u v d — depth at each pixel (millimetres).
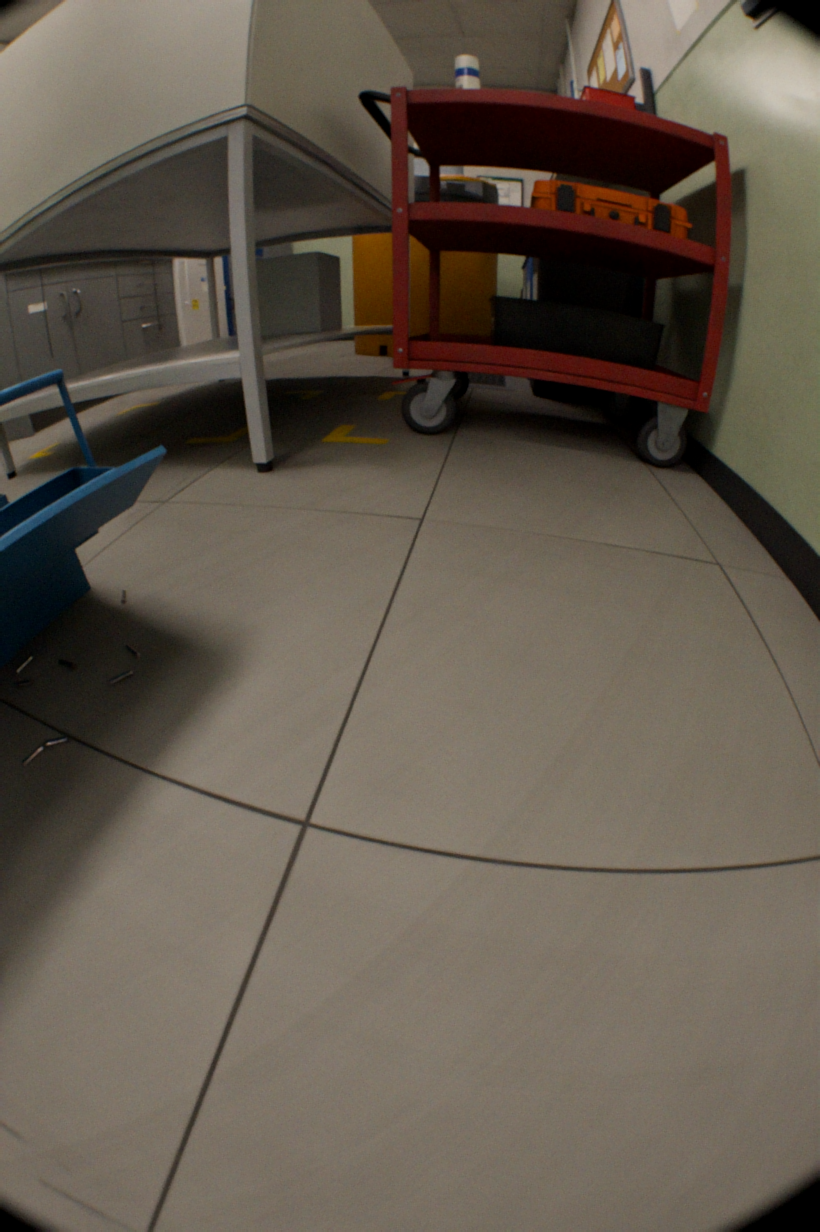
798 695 330
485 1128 108
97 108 296
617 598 467
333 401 1297
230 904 223
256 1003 172
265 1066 140
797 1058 76
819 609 424
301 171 663
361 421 1073
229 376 674
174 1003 164
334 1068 143
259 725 338
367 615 448
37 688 355
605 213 603
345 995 181
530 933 207
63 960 167
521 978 184
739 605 456
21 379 1334
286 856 253
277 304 1198
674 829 249
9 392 260
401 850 257
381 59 583
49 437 1382
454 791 291
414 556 536
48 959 164
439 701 358
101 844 243
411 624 435
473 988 182
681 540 585
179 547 568
